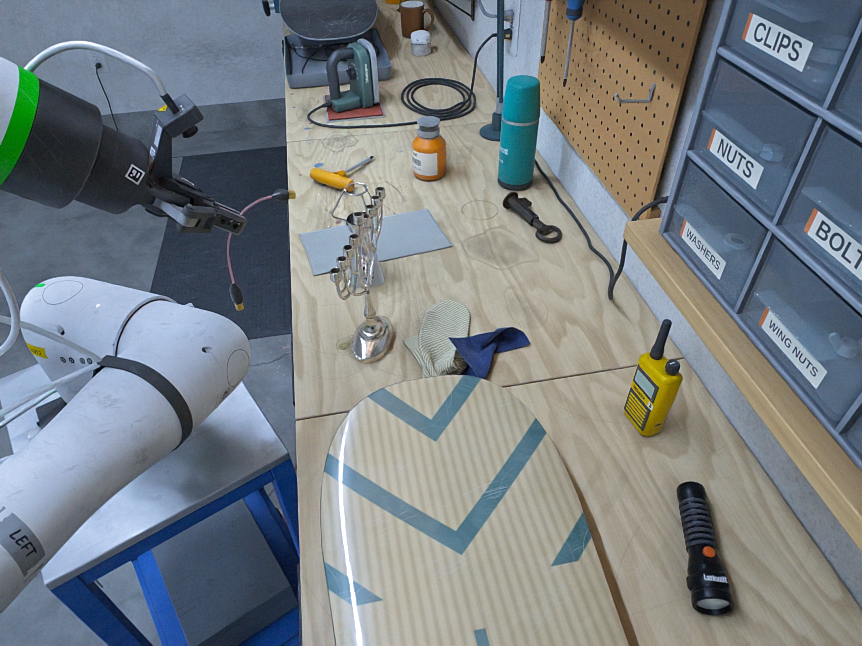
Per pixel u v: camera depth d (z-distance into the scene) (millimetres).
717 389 819
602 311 960
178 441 675
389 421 711
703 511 662
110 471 591
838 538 638
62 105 490
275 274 2514
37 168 483
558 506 648
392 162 1345
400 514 644
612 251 1078
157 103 3401
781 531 678
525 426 714
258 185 3069
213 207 627
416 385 734
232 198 2978
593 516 696
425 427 709
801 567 647
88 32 3101
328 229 1143
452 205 1205
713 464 745
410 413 717
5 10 2969
